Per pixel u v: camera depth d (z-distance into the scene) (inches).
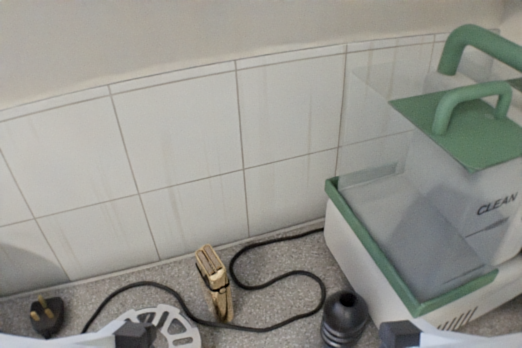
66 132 17.15
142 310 19.09
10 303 21.24
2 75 14.87
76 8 14.42
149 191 20.62
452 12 20.00
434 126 12.33
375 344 18.62
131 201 20.64
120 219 21.12
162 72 17.29
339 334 17.39
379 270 17.37
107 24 15.23
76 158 18.10
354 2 18.03
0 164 16.88
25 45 14.53
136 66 16.73
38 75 15.46
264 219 24.65
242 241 24.67
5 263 20.33
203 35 16.86
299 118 20.85
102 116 17.30
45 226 19.78
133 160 19.20
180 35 16.54
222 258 23.80
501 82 12.00
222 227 23.92
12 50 14.44
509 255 15.96
